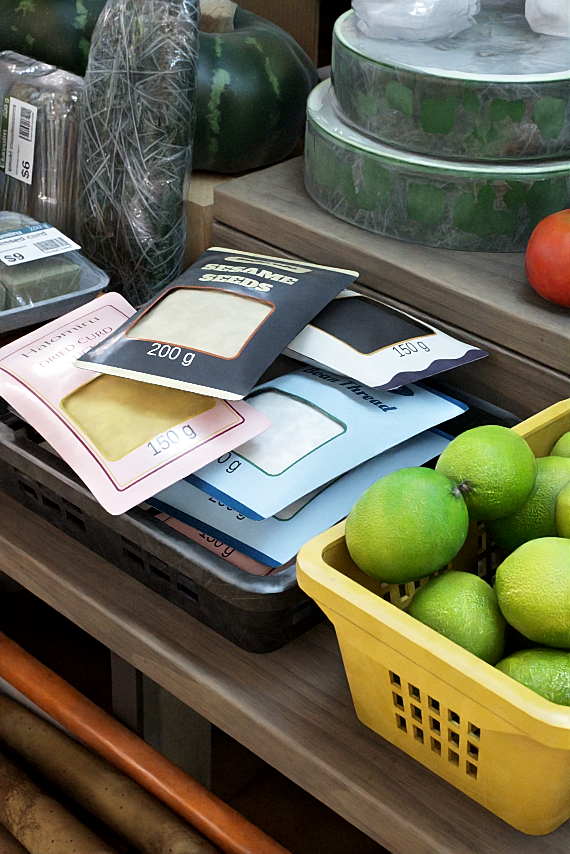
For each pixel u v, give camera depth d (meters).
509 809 0.689
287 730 0.744
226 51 1.056
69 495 0.822
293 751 0.738
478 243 0.939
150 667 0.805
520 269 0.922
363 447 0.816
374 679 0.720
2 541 0.874
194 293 0.853
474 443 0.726
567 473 0.757
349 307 0.899
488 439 0.726
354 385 0.856
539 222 0.882
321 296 0.868
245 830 1.084
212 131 1.061
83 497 0.813
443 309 0.911
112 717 1.181
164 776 1.128
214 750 2.004
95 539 0.856
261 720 0.751
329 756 0.730
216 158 1.074
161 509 0.820
